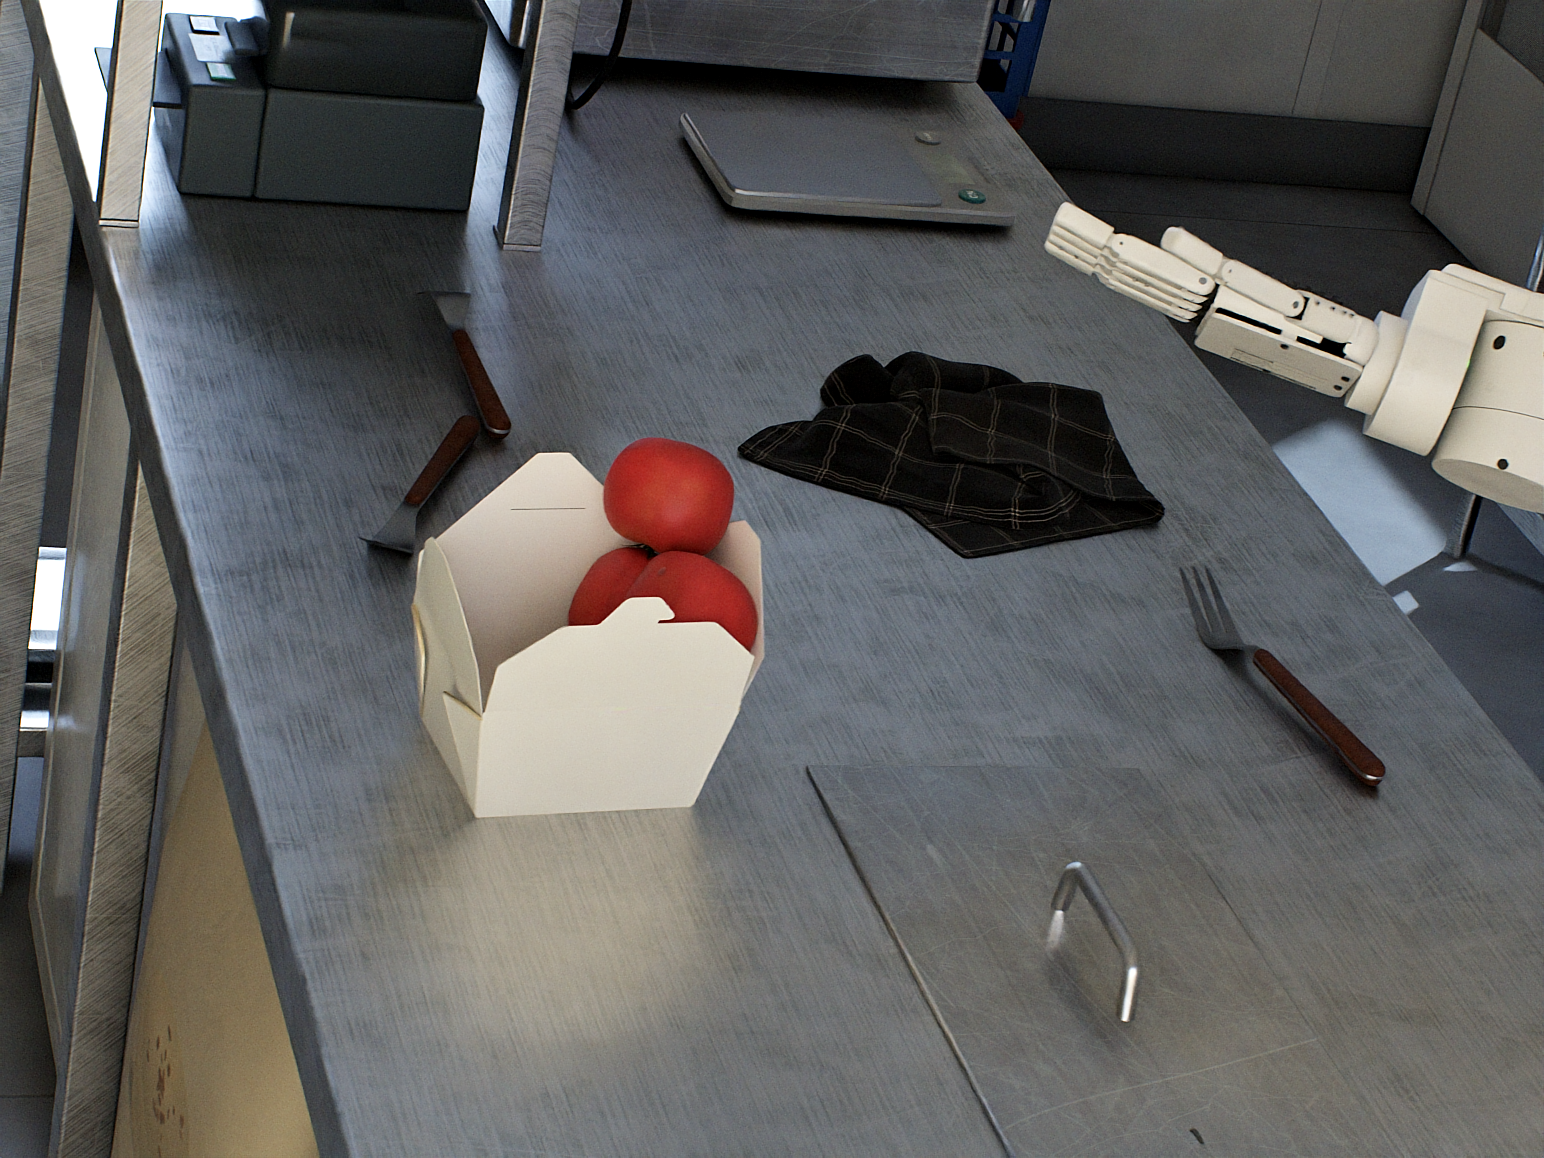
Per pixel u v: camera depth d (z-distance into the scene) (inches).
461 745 69.85
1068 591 83.04
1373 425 75.10
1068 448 88.44
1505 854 76.15
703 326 92.18
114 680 94.55
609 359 89.47
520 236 94.04
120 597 93.56
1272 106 211.85
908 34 108.40
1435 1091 67.97
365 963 65.39
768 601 80.04
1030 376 93.11
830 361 91.71
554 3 91.18
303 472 81.41
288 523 79.21
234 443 82.03
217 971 86.55
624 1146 62.08
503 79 104.67
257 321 87.77
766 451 86.42
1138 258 74.49
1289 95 211.79
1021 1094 65.20
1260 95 211.29
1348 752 77.86
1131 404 92.72
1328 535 88.07
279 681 73.37
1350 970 71.11
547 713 69.16
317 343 87.30
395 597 77.21
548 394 87.13
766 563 81.58
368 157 94.26
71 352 166.51
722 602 69.49
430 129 94.33
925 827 72.60
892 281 96.89
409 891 67.65
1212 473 89.97
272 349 86.58
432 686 71.83
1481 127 206.28
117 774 95.92
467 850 69.21
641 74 107.03
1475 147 206.85
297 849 68.20
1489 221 205.11
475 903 67.69
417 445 83.56
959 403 87.82
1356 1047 68.78
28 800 133.97
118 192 90.63
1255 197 211.29
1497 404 74.42
